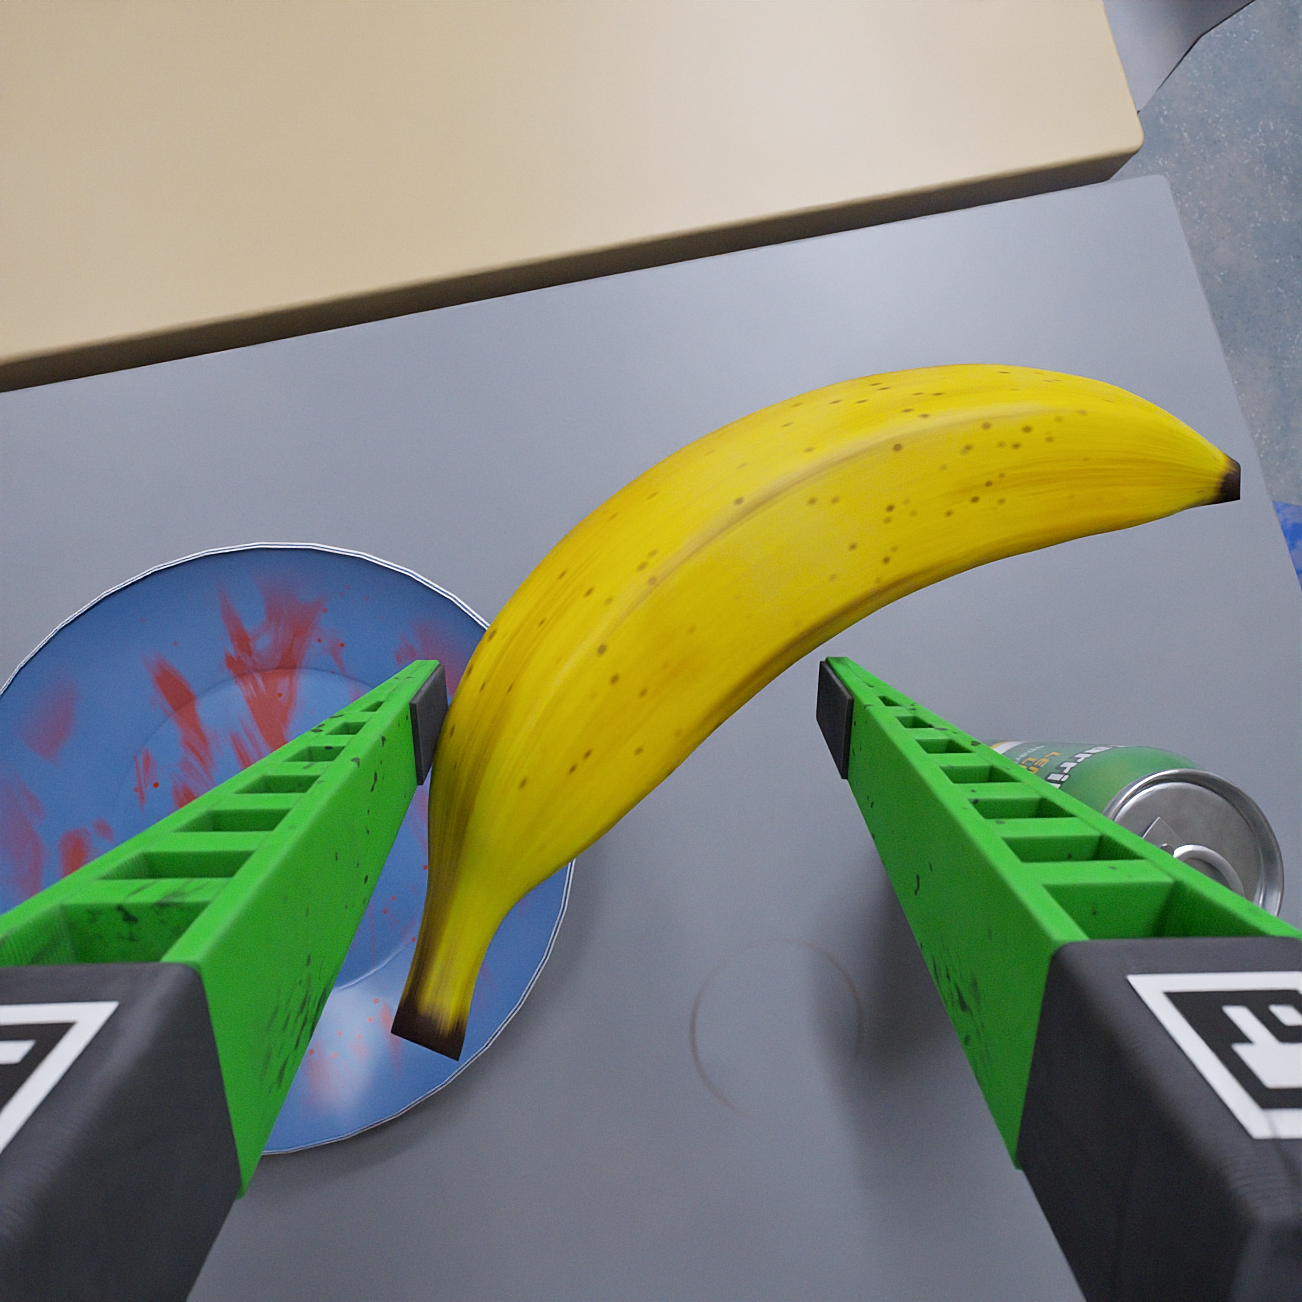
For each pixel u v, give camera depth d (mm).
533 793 119
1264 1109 51
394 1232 292
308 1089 279
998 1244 320
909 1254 315
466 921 119
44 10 321
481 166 337
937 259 360
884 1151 317
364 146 332
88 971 62
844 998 322
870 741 118
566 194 341
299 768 99
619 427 333
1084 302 367
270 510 312
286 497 314
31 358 309
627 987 311
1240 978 62
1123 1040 58
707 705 129
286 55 331
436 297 342
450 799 123
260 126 327
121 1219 54
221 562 290
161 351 326
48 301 310
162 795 292
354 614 299
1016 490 140
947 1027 326
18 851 276
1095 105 378
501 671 126
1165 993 60
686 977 315
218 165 323
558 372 332
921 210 380
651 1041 310
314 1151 292
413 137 335
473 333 330
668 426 336
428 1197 295
